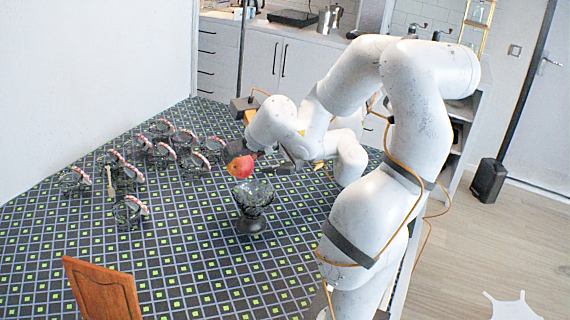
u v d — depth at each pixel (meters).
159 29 1.511
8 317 0.728
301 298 0.918
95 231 1.019
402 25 2.819
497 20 2.492
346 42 2.494
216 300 0.884
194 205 1.177
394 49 0.487
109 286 0.682
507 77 2.628
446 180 2.622
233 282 0.938
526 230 2.425
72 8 1.080
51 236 0.972
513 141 2.900
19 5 0.904
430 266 2.073
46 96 1.099
